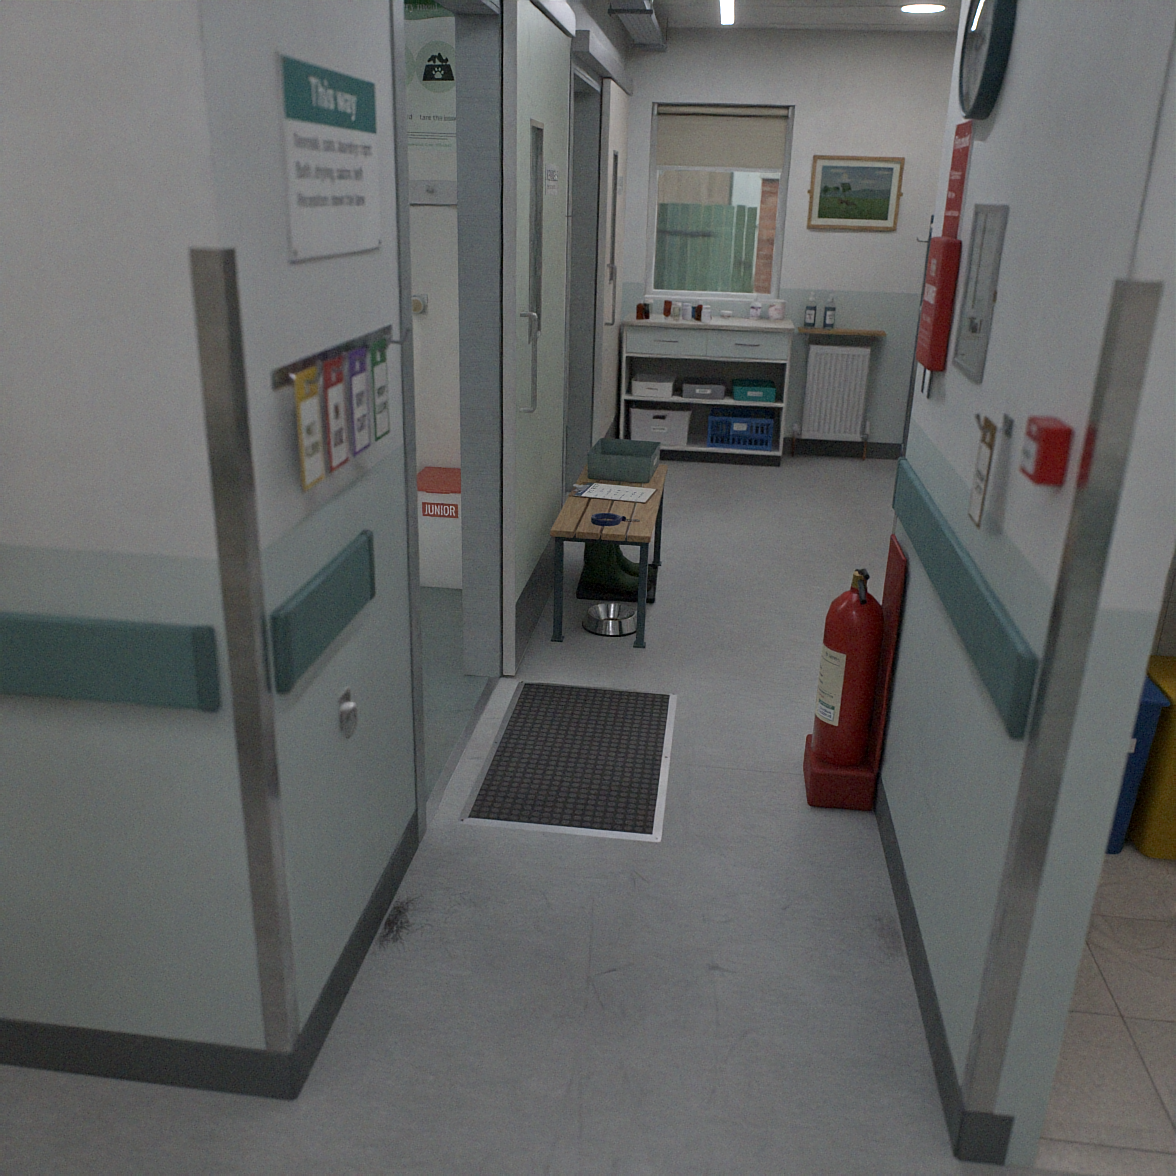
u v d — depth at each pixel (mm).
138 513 1618
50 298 1521
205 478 1585
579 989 2281
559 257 4066
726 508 5810
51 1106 1955
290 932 1905
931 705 2371
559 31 3718
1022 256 1888
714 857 2749
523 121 3202
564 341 4731
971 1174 1873
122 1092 1989
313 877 2009
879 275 6635
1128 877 2716
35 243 1497
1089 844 1664
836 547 5216
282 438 1724
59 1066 2025
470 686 3651
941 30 6111
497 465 3465
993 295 2062
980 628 1913
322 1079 2032
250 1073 1970
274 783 1785
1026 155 1907
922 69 6224
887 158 6388
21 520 1647
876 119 6343
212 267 1475
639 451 4765
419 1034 2147
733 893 2610
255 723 1717
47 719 1766
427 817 2883
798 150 6452
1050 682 1581
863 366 6732
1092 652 1559
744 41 6289
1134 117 1399
